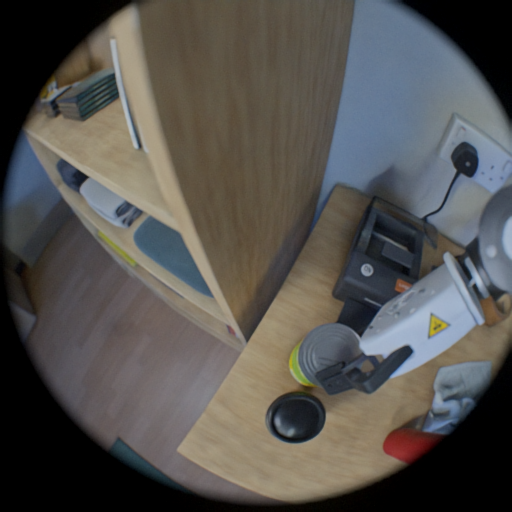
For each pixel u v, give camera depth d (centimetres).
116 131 23.5
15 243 107.8
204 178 13.2
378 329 17.3
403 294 21.3
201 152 11.9
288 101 18.5
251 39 10.2
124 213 52.0
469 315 11.7
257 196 21.7
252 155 17.3
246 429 25.7
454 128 25.9
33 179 111.4
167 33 5.9
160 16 5.1
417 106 30.4
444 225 44.3
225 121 12.4
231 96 11.7
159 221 48.2
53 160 59.0
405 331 14.7
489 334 30.2
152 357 107.7
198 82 9.0
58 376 88.3
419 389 27.2
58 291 122.9
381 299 29.5
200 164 12.3
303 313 36.0
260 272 35.0
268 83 14.3
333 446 23.6
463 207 38.0
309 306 36.6
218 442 24.1
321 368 22.4
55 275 129.7
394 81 29.5
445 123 29.2
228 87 11.0
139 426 83.1
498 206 7.9
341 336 24.4
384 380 13.7
